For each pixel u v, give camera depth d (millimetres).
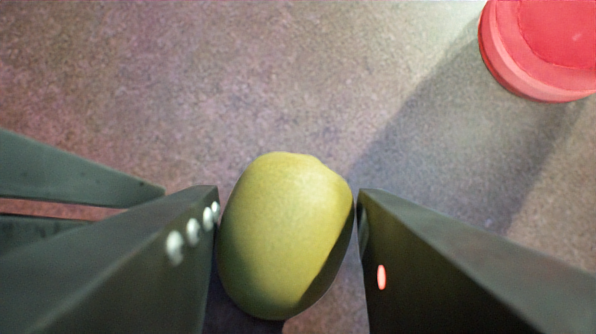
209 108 164
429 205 162
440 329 62
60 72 164
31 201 156
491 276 52
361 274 156
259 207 114
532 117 169
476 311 50
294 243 110
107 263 53
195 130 163
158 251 69
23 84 163
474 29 175
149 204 94
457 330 56
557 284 50
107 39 167
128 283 56
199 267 104
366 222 116
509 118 169
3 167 78
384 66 170
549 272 55
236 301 118
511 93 171
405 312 79
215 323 151
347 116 166
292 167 118
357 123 166
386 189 162
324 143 164
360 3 175
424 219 86
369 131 166
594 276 54
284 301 112
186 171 160
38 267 51
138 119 163
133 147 161
